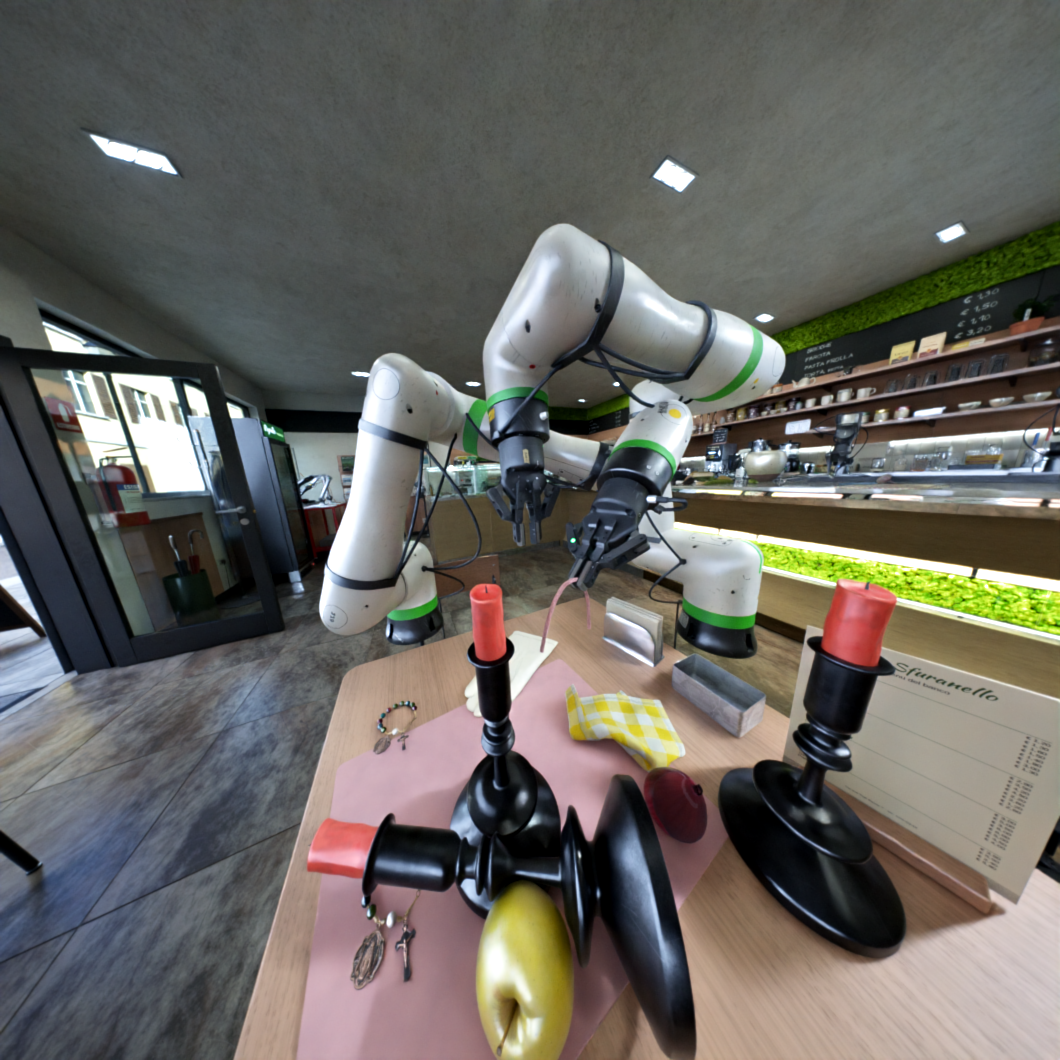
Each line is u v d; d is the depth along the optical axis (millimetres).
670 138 1256
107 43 905
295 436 4394
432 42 941
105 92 1014
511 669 518
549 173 1374
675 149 1300
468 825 282
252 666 1676
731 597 529
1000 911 229
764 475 2061
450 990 206
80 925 697
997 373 1982
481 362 3595
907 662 254
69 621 1637
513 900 206
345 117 1121
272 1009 204
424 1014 198
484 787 280
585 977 208
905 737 262
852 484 1472
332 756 393
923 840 262
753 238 1845
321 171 1308
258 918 690
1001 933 219
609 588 2492
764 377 442
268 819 895
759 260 2050
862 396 2593
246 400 3687
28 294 1548
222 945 652
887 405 2591
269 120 1117
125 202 1397
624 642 585
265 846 828
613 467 380
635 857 191
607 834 219
